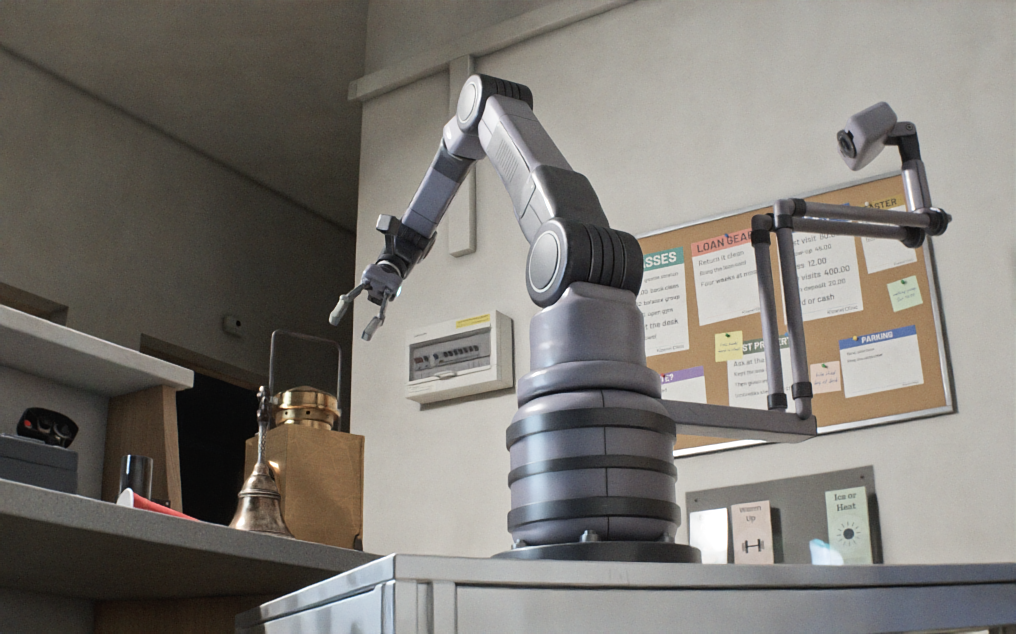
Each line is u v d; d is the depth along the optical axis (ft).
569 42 10.907
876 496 7.972
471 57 11.513
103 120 15.002
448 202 4.861
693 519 8.731
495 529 9.811
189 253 16.121
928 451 7.835
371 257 11.610
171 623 5.156
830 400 8.355
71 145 14.403
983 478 7.538
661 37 10.279
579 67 10.742
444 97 11.674
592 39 10.750
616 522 3.071
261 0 12.983
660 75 10.164
